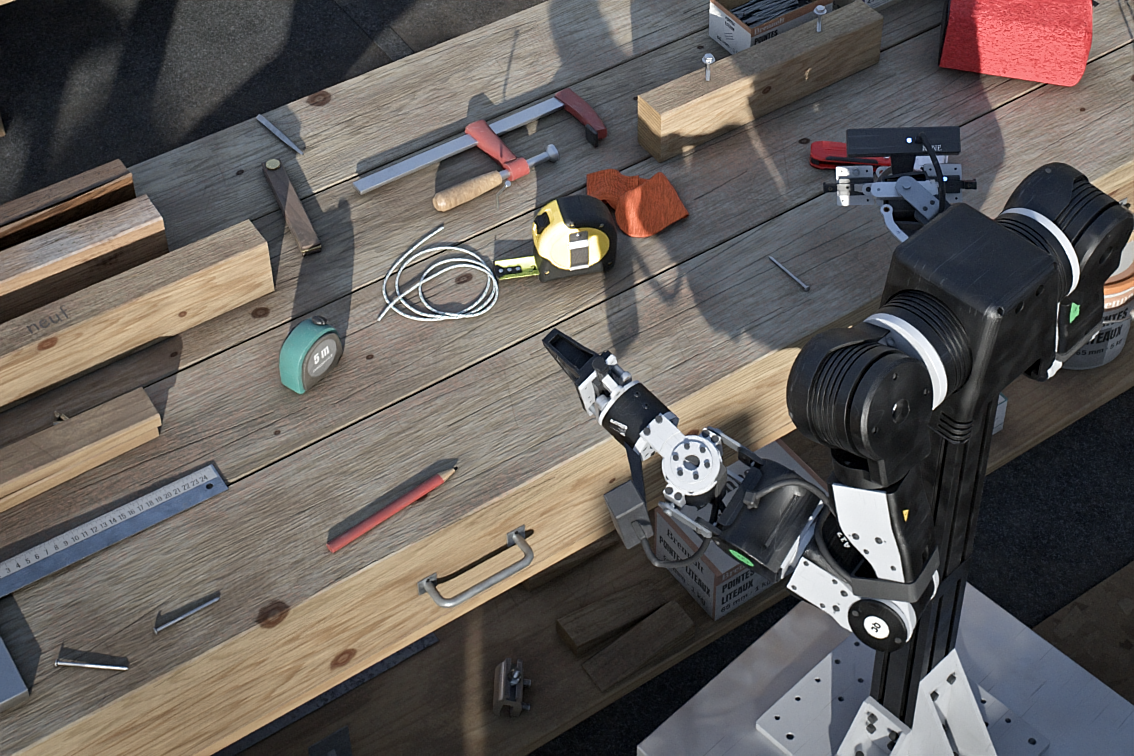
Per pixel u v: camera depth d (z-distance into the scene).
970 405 1.732
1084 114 2.517
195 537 1.969
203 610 1.898
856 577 1.730
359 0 4.128
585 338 2.193
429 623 2.087
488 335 2.196
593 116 2.478
